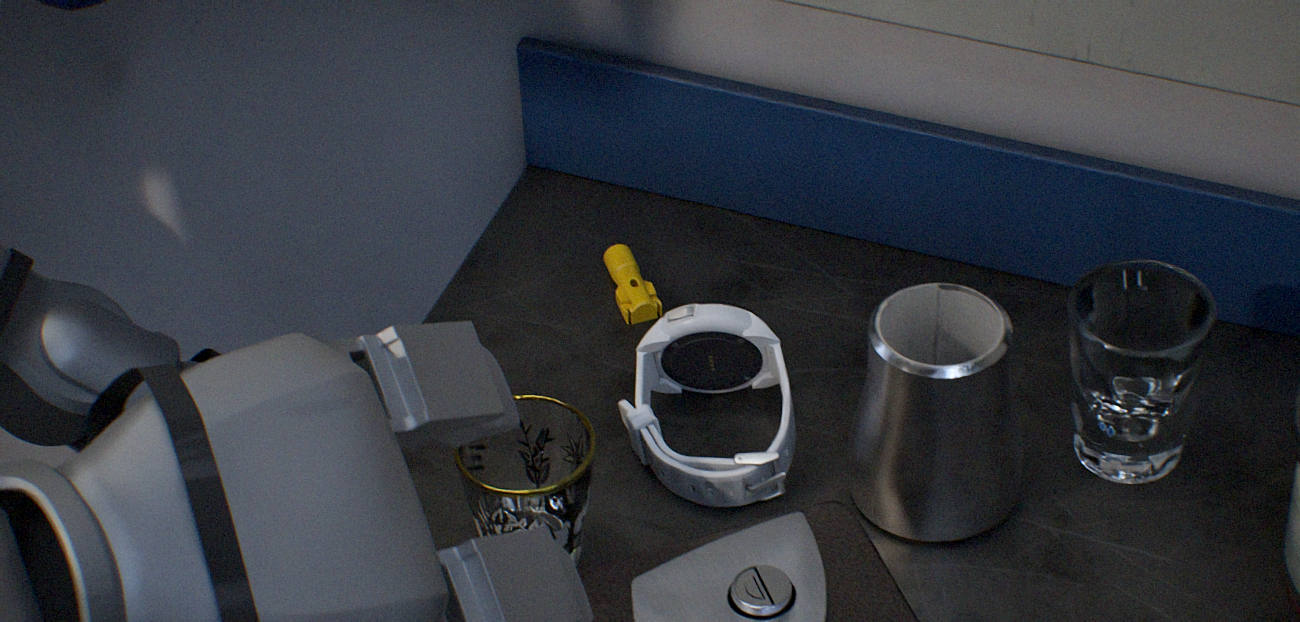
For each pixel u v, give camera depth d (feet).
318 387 2.254
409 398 2.370
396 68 3.858
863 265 3.679
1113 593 3.259
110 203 4.238
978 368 3.173
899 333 3.298
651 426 3.361
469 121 3.874
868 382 3.259
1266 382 3.509
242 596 2.148
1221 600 3.249
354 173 4.017
